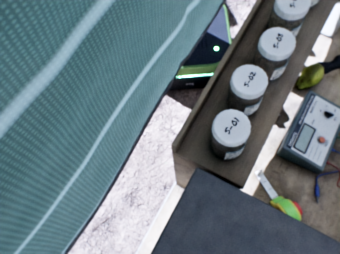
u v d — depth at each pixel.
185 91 2.018
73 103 0.410
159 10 0.510
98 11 0.383
